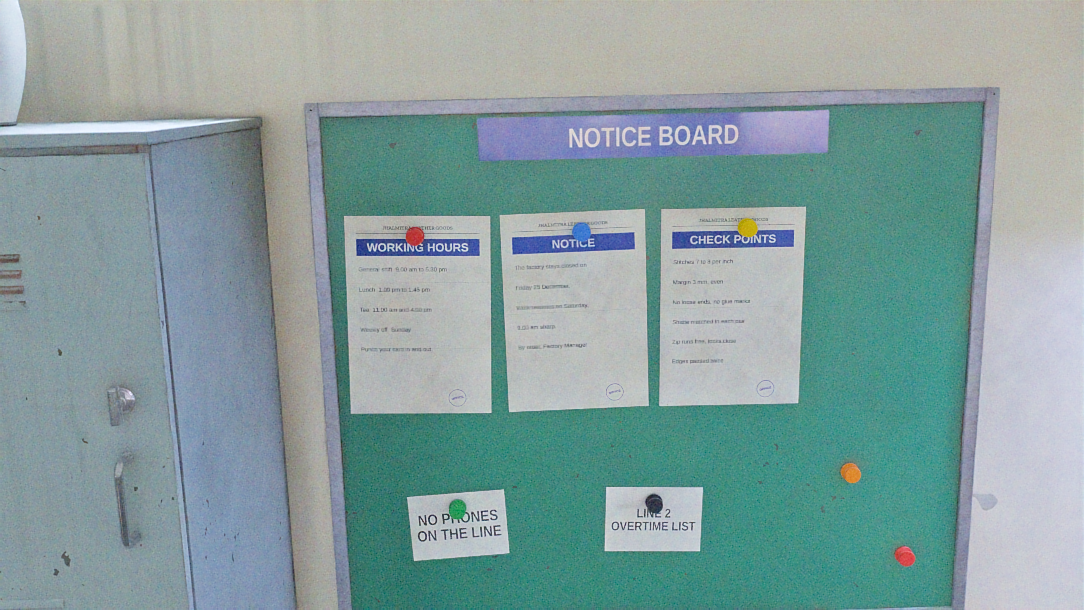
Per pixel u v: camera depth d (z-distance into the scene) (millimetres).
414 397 1528
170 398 1063
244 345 1345
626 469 1559
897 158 1471
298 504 1578
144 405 1057
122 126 1151
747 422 1548
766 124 1457
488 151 1456
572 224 1480
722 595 1605
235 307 1307
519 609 1603
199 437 1149
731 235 1488
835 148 1466
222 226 1260
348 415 1532
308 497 1576
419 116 1444
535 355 1518
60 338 1041
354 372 1518
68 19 1424
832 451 1560
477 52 1445
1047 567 1627
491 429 1541
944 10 1447
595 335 1514
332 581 1605
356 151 1452
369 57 1444
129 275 1029
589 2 1435
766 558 1594
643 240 1487
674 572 1595
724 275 1500
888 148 1468
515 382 1526
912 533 1590
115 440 1064
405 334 1508
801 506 1577
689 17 1442
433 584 1591
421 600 1596
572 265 1492
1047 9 1450
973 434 1553
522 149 1456
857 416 1549
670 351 1522
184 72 1442
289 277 1505
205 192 1195
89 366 1047
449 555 1581
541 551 1583
